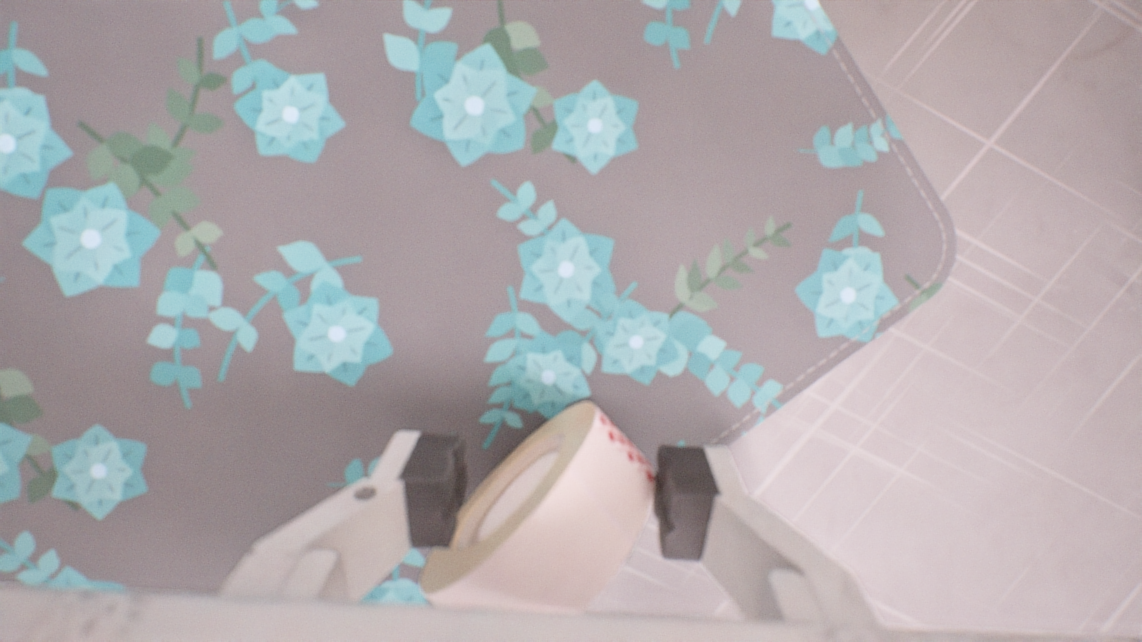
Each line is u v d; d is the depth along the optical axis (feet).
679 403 0.462
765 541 0.272
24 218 0.413
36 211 0.414
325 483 0.441
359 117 0.430
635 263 0.453
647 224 0.453
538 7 0.438
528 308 0.448
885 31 0.472
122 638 0.180
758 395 0.467
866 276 0.470
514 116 0.440
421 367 0.443
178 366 0.427
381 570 0.306
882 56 0.473
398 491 0.302
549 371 0.452
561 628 0.194
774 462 0.482
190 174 0.422
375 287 0.437
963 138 0.483
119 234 0.419
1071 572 0.511
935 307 0.488
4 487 0.421
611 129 0.447
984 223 0.488
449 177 0.438
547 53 0.440
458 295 0.443
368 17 0.427
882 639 0.197
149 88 0.416
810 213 0.464
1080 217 0.495
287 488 0.438
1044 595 0.510
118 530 0.429
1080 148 0.492
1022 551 0.506
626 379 0.457
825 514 0.488
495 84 0.437
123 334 0.423
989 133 0.484
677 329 0.459
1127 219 0.499
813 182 0.463
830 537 0.489
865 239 0.469
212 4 0.417
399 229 0.436
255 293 0.430
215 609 0.195
